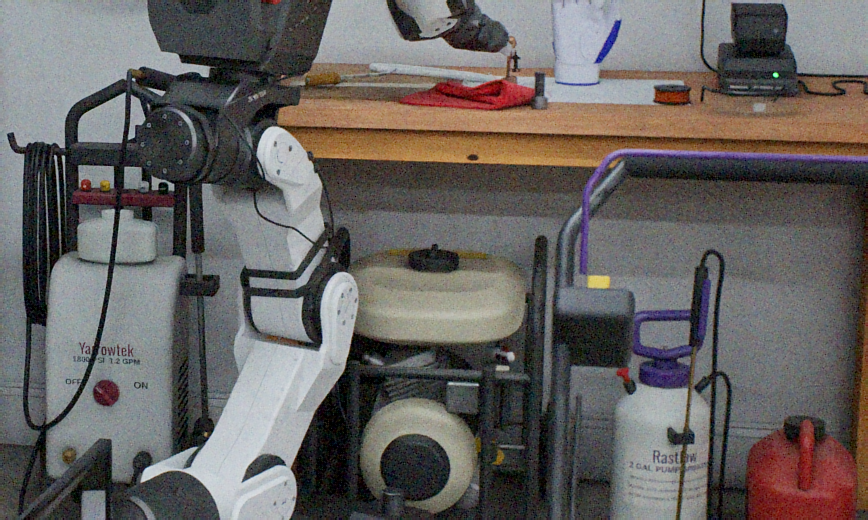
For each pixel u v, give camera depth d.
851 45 4.265
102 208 4.649
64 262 4.324
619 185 2.671
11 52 4.620
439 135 3.937
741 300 4.410
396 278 4.075
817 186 4.333
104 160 4.345
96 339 4.180
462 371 3.876
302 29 3.450
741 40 4.048
